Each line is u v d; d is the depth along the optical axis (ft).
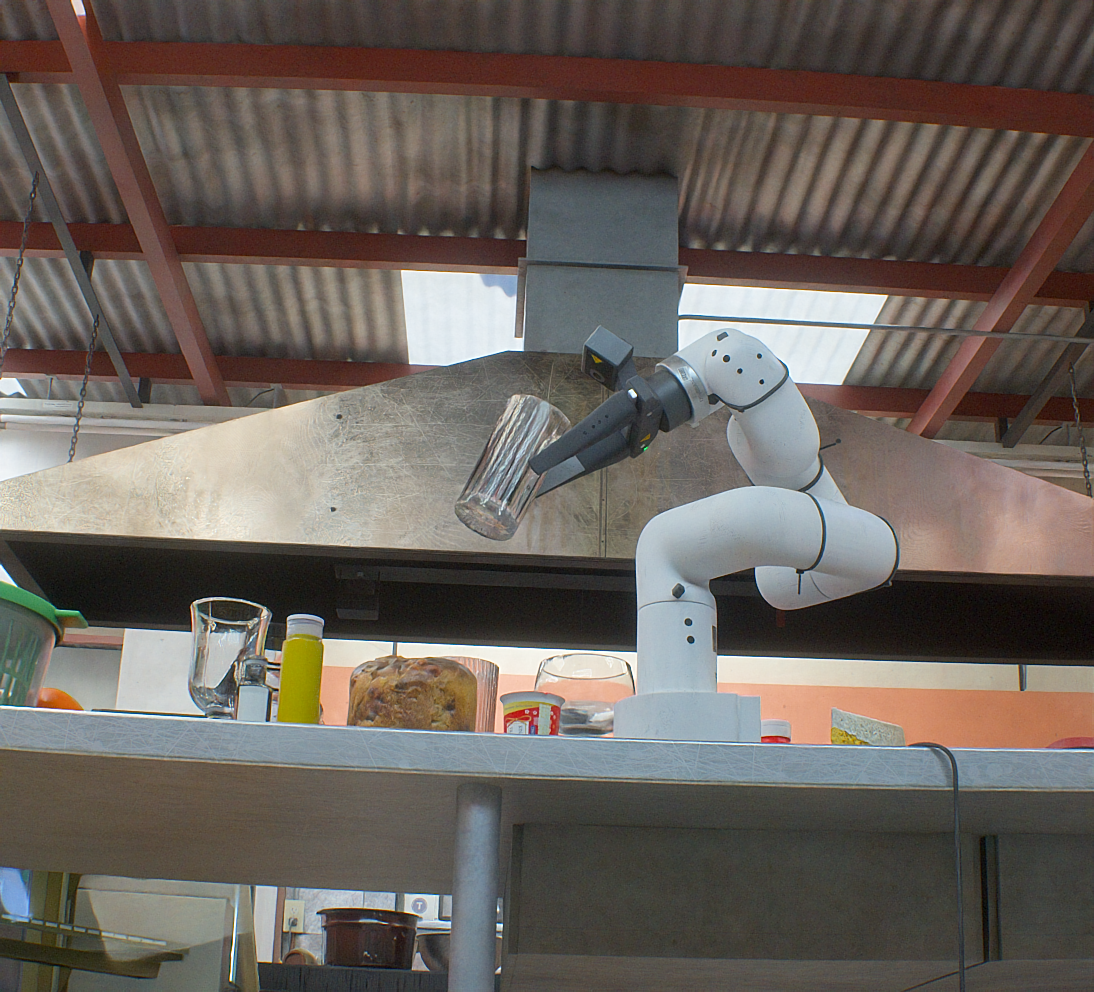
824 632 15.599
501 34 13.249
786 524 5.226
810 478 5.967
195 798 5.087
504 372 13.765
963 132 14.251
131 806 5.276
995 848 5.527
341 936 11.421
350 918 11.435
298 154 15.093
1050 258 15.000
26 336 19.171
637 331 14.608
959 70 13.367
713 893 5.159
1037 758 4.666
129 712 17.566
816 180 15.279
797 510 5.283
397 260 16.372
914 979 5.686
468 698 4.934
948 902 5.168
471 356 19.474
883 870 5.203
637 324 14.636
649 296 14.750
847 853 5.222
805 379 19.783
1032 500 13.493
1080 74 13.261
